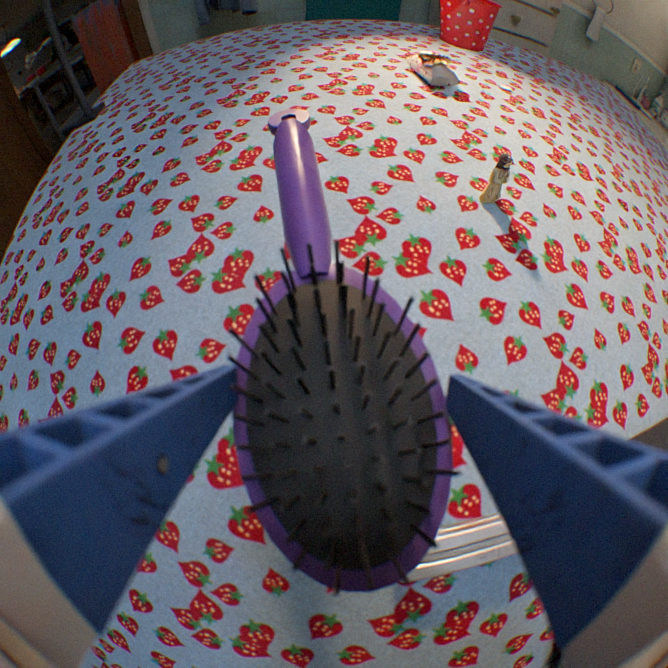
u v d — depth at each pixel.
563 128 0.393
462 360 0.247
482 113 0.385
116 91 0.496
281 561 0.193
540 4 0.466
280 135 0.146
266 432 0.090
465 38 0.489
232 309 0.267
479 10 0.394
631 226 0.310
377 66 0.442
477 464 0.067
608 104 0.504
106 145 0.389
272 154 0.341
